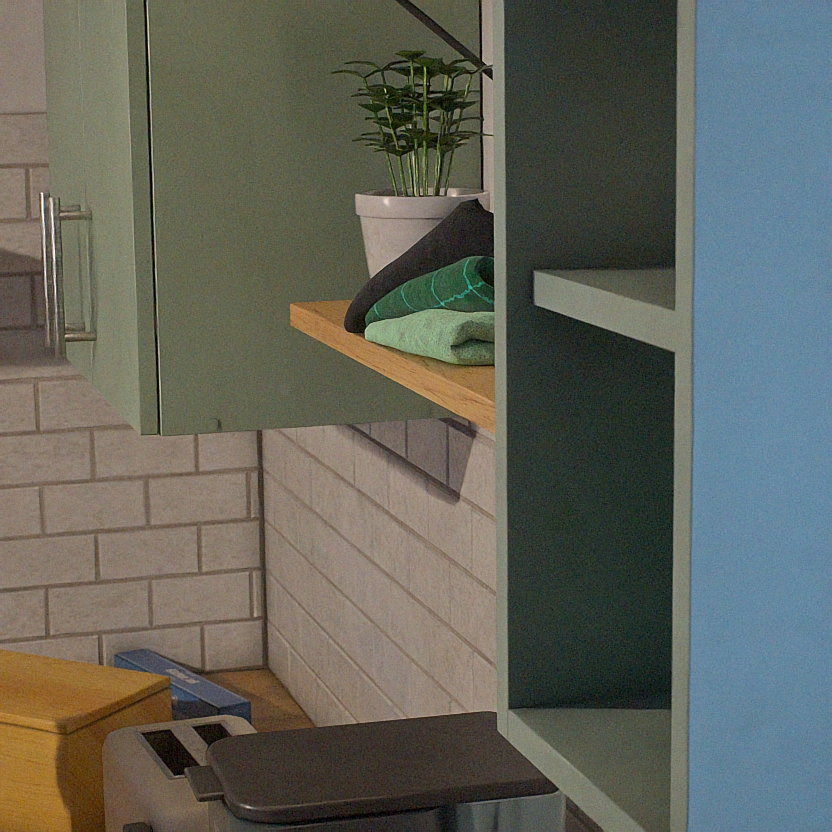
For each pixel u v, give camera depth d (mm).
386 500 2425
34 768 2433
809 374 869
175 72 1930
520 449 1086
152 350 1968
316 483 2747
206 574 3067
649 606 1122
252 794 1646
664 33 1072
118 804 2189
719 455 863
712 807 890
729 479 867
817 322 867
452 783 1665
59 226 2184
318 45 1965
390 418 2045
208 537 3056
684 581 874
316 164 1983
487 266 1599
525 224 1067
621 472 1105
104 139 2077
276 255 1986
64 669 2612
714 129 839
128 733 2243
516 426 1083
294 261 1992
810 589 886
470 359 1562
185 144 1944
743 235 850
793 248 858
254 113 1958
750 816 896
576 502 1100
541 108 1059
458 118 1849
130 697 2508
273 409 2010
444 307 1627
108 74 2027
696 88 834
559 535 1100
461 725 1805
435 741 1765
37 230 2912
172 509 3034
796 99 847
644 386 1100
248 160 1963
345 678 2663
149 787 2087
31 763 2434
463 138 1815
